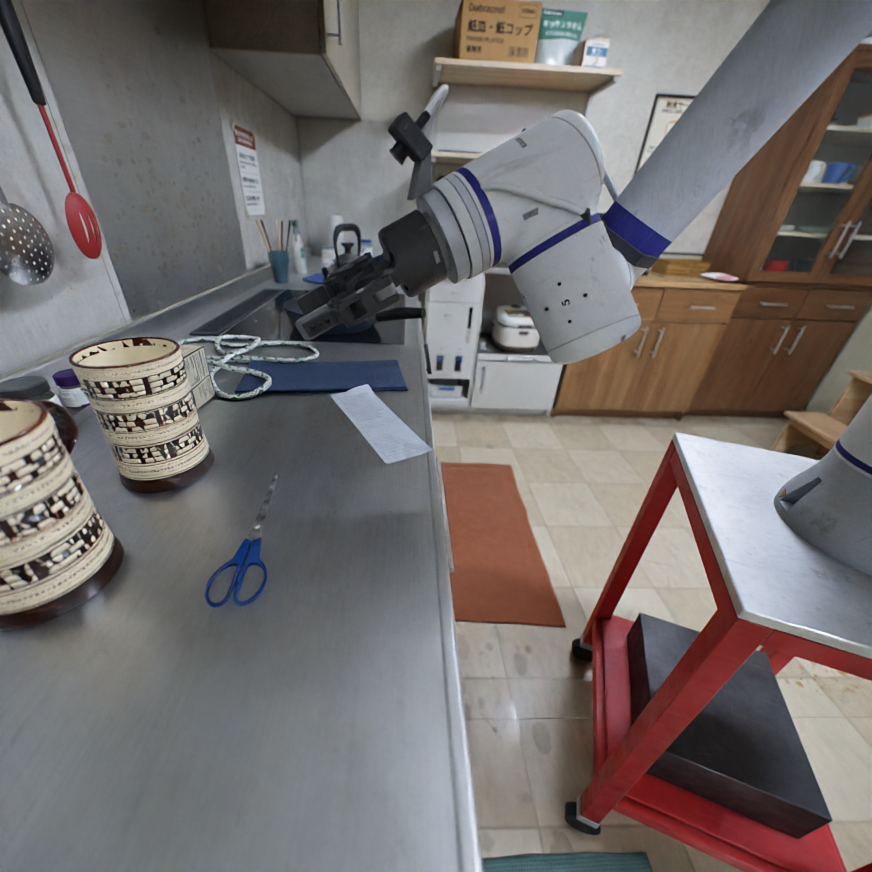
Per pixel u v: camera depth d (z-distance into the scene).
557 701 1.037
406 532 0.398
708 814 0.688
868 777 0.921
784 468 0.663
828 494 0.501
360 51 1.877
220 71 1.199
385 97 1.969
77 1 0.680
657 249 0.451
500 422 2.379
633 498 1.793
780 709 0.750
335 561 0.362
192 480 0.451
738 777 0.655
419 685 0.272
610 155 2.117
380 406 0.641
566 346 0.406
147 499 0.425
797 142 1.817
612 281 0.377
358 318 0.364
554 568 1.423
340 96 1.586
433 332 2.139
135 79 0.827
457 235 0.366
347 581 0.344
